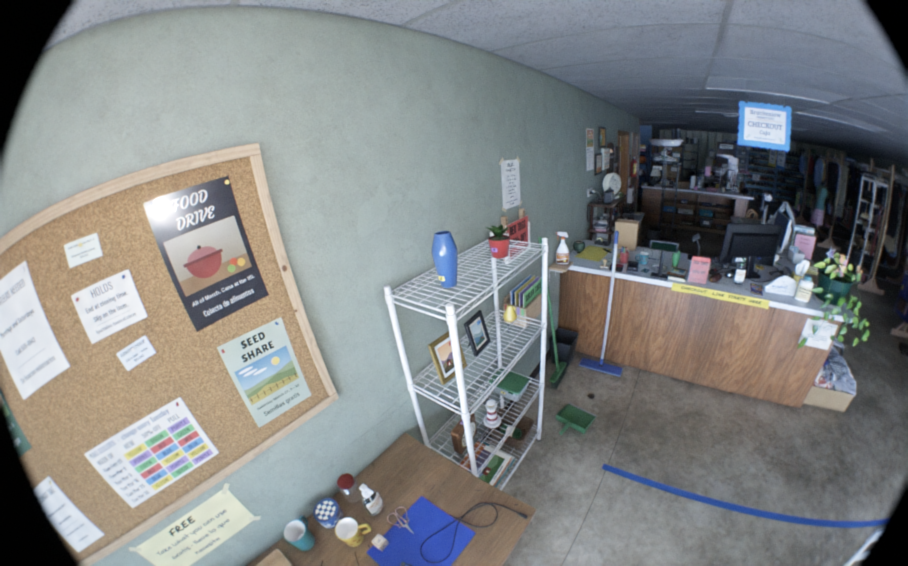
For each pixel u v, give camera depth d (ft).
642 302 7.709
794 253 6.920
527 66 5.565
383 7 2.519
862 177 8.875
